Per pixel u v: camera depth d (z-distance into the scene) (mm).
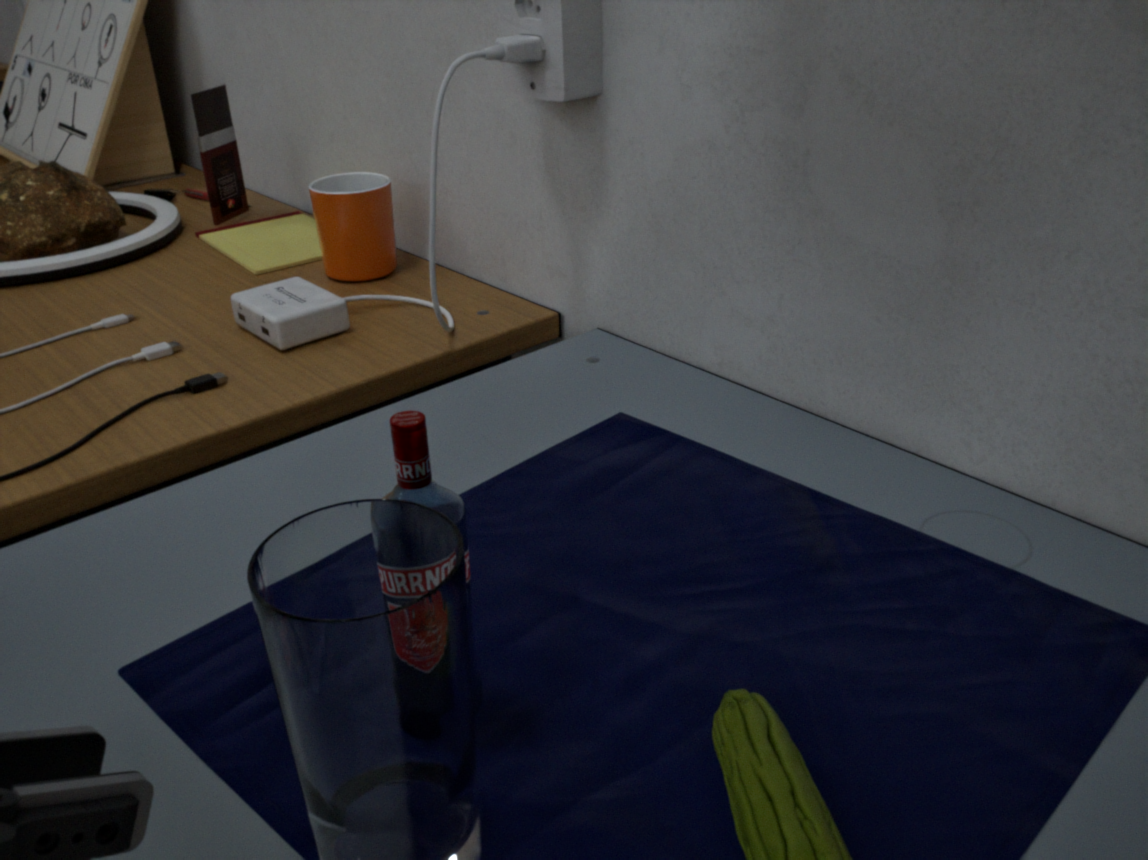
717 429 736
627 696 496
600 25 791
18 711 500
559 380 815
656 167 798
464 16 914
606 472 684
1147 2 508
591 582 577
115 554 617
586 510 643
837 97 657
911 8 601
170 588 585
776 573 581
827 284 712
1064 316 593
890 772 450
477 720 484
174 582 590
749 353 789
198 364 862
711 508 641
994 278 617
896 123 632
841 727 475
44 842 278
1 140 1575
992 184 599
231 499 669
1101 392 591
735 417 751
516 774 455
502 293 992
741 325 786
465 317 939
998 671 505
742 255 761
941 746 463
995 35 569
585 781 450
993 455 658
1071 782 442
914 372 682
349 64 1085
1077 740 464
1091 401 597
